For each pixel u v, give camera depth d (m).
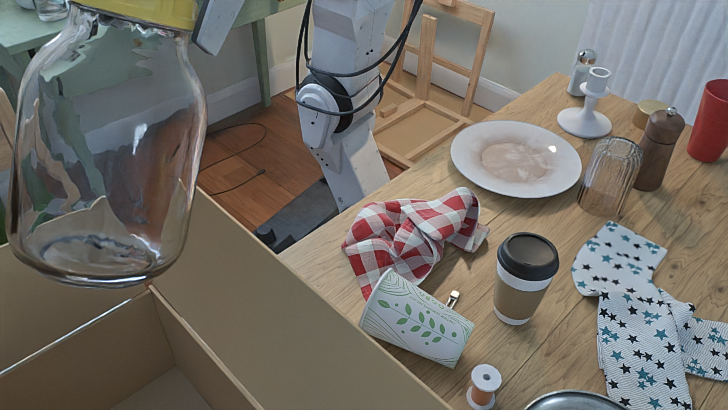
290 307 0.429
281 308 0.435
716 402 0.608
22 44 1.210
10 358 0.471
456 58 2.448
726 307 0.704
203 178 2.050
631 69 1.860
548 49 2.125
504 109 1.032
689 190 0.872
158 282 0.531
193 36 0.360
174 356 0.600
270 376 0.441
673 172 0.905
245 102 2.382
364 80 1.249
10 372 0.471
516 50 2.222
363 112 1.296
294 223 1.605
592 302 0.706
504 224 0.807
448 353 0.600
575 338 0.665
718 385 0.623
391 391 0.374
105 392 0.561
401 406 0.369
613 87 1.930
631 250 0.769
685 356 0.645
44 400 0.512
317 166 2.116
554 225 0.807
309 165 2.119
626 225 0.811
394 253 0.727
